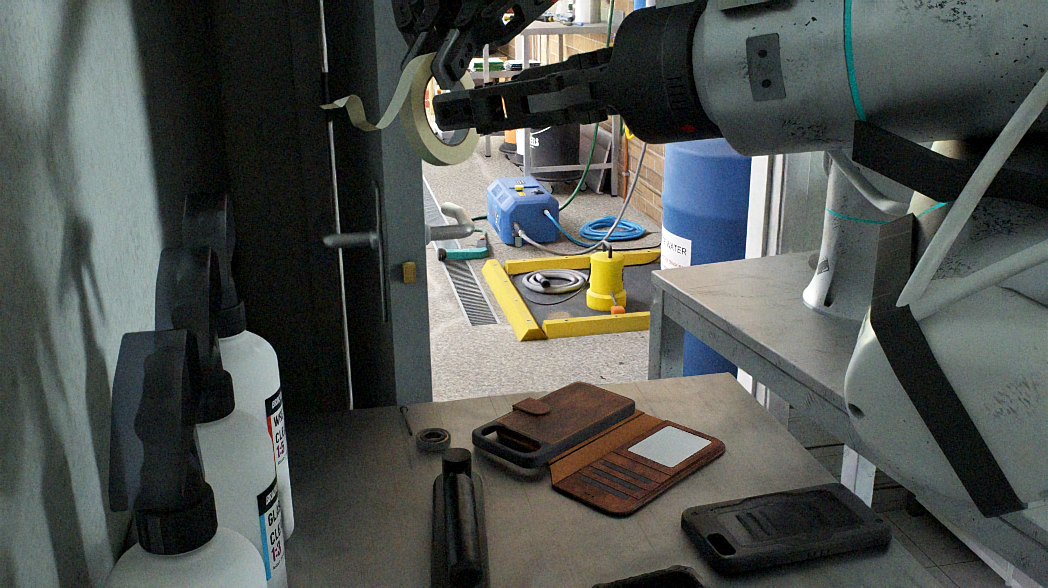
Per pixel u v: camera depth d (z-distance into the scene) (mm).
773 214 2141
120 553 737
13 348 529
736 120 492
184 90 1315
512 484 818
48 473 574
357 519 771
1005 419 378
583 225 4798
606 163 5347
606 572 704
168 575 439
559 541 740
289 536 743
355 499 799
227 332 682
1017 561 802
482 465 849
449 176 5922
